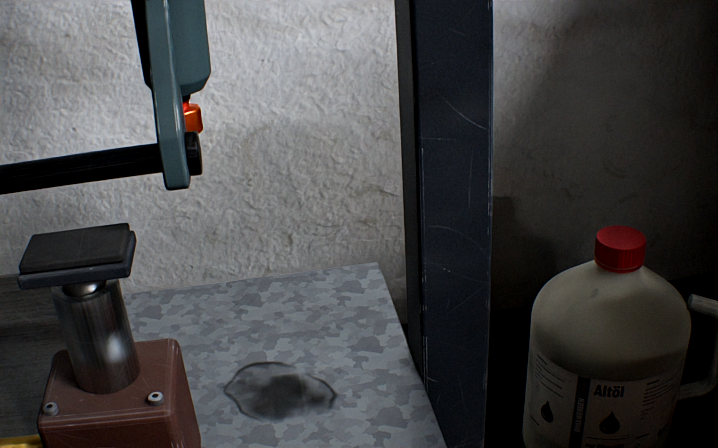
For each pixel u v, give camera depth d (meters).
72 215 0.975
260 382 0.551
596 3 0.955
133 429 0.398
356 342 0.588
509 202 1.064
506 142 1.025
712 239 1.155
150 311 0.644
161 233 1.008
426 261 0.503
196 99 0.936
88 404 0.404
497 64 0.979
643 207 1.106
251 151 0.975
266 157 0.982
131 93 0.922
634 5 0.965
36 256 0.379
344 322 0.613
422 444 0.483
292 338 0.598
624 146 1.058
